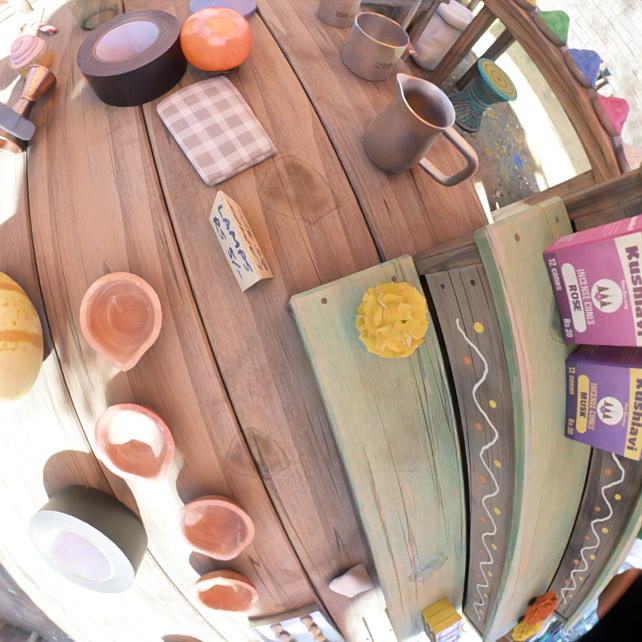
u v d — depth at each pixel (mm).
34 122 248
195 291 242
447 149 276
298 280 248
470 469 160
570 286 91
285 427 233
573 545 79
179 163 252
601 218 88
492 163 1223
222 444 228
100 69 206
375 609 208
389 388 168
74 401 222
